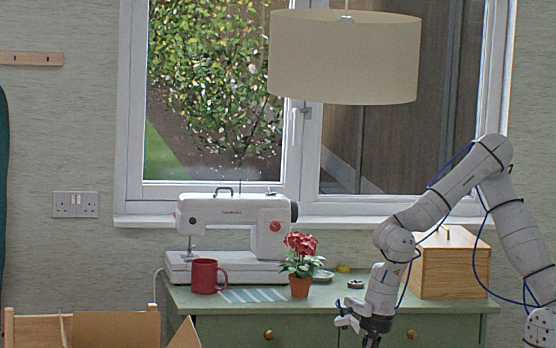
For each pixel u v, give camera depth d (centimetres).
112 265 528.0
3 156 508.7
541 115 546.3
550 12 540.2
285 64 339.2
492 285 554.3
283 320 492.5
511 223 370.0
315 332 495.1
